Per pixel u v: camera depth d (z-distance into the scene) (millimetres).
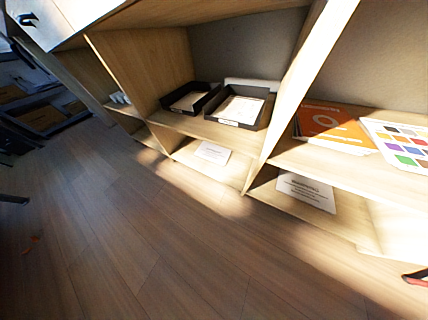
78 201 750
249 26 461
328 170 272
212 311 388
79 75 633
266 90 536
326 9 116
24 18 300
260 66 555
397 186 226
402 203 204
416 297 349
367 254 424
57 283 466
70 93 1695
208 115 502
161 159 953
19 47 951
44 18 296
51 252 551
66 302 424
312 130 342
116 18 223
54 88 1357
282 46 457
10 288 461
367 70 383
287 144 346
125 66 398
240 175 668
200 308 396
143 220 635
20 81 1272
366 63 373
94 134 1368
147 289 441
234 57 582
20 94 1163
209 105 483
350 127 335
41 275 488
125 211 678
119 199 737
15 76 1231
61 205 738
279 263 461
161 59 515
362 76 400
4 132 1106
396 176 241
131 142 1162
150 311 399
